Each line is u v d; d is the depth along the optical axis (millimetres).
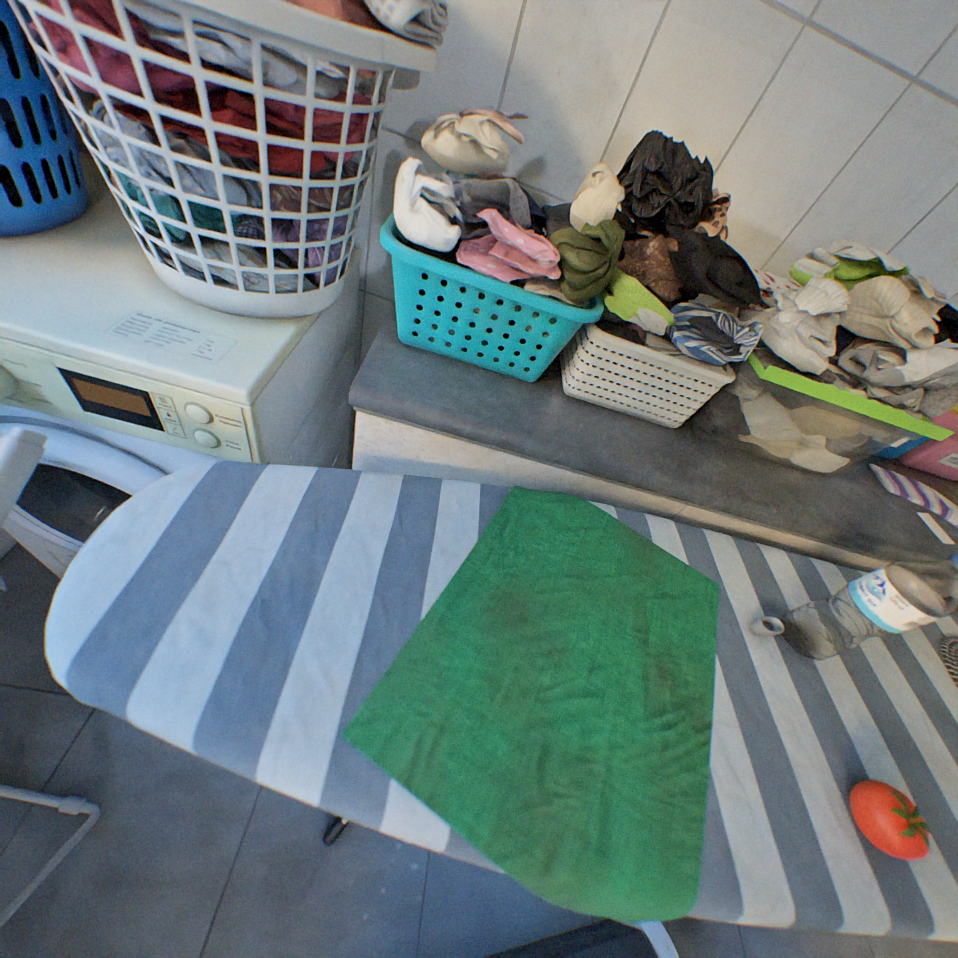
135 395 505
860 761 427
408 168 425
